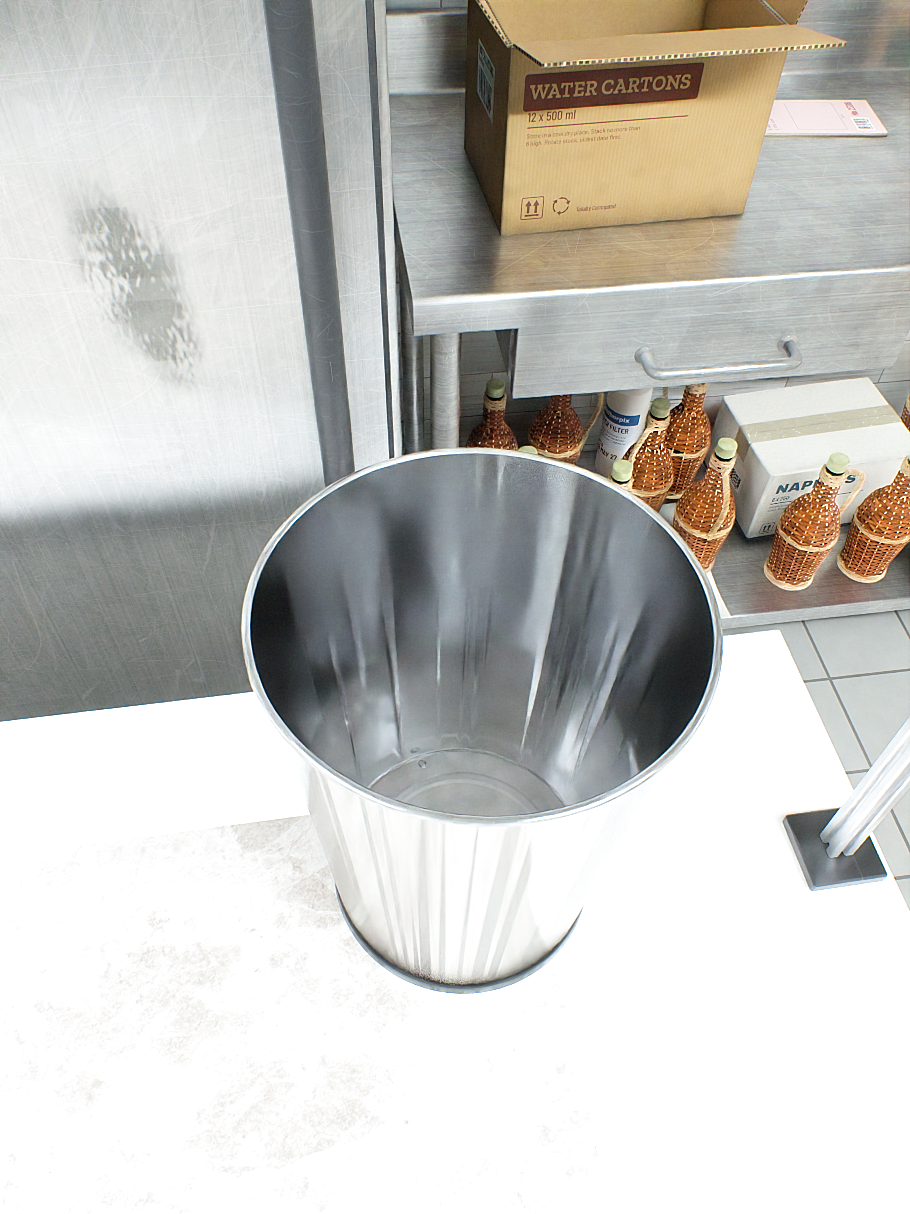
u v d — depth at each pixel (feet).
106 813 2.441
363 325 2.270
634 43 2.954
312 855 2.372
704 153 3.445
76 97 1.785
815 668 5.984
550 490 1.835
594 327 3.544
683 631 1.691
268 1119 2.002
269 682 1.638
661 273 3.414
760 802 2.488
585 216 3.551
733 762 2.561
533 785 2.466
